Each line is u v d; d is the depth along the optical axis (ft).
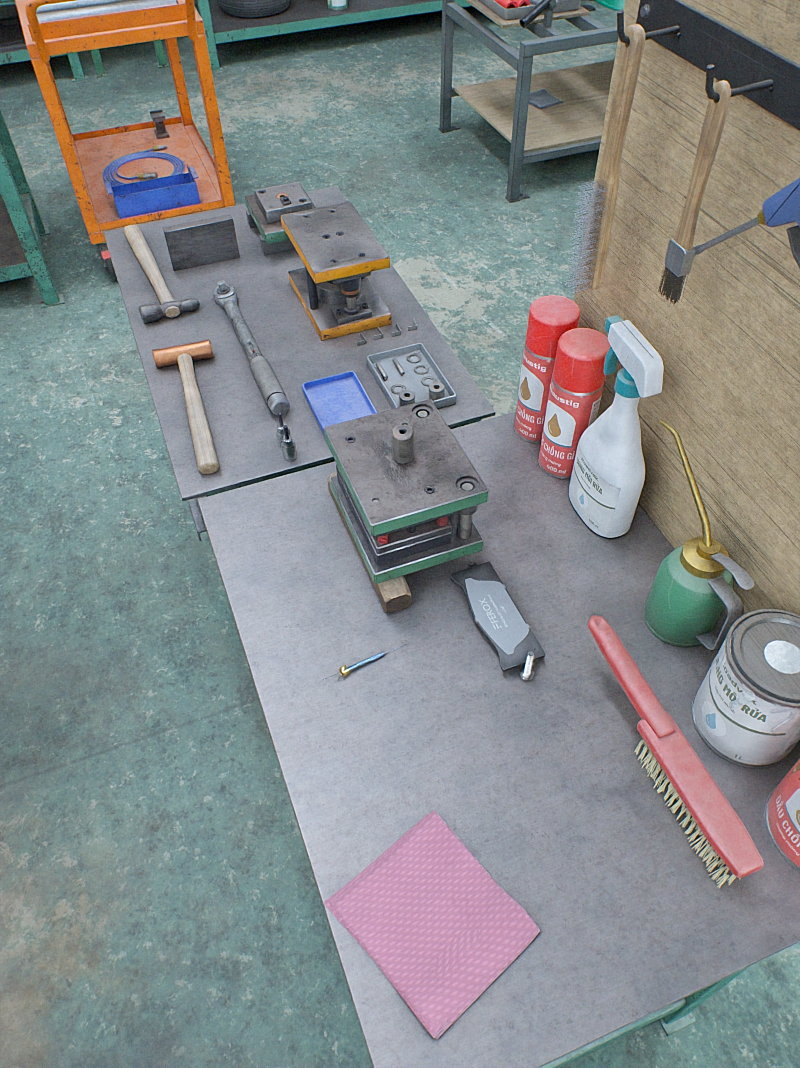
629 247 3.043
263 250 5.182
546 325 3.292
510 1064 2.201
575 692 2.931
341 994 4.826
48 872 5.300
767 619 2.613
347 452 3.104
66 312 9.359
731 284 2.586
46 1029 4.725
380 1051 2.224
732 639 2.575
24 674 6.263
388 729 2.845
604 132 2.984
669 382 3.050
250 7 13.747
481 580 3.195
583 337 3.208
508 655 2.972
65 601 6.707
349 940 2.406
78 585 6.812
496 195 11.015
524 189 11.114
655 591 2.984
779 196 2.074
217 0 14.535
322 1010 4.773
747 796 2.675
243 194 11.108
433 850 2.551
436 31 15.001
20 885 5.249
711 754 2.772
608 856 2.555
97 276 9.837
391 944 2.382
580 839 2.590
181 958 4.961
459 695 2.928
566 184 11.192
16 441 7.963
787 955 4.936
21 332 9.119
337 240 4.499
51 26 7.767
